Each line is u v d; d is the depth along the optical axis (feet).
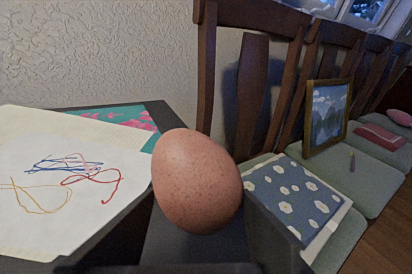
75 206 0.632
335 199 1.739
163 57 1.640
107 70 1.447
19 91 1.235
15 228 0.552
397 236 3.532
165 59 1.660
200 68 1.415
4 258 0.498
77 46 1.268
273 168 1.923
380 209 2.041
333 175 2.325
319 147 2.683
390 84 4.731
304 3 2.740
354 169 2.430
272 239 0.240
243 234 0.655
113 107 1.256
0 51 1.099
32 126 0.945
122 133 1.019
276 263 0.226
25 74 1.206
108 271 0.168
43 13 1.107
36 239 0.537
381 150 3.132
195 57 1.819
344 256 1.517
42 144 0.846
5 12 1.033
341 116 3.016
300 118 4.123
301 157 2.591
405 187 4.874
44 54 1.202
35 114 1.036
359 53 2.979
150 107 1.352
